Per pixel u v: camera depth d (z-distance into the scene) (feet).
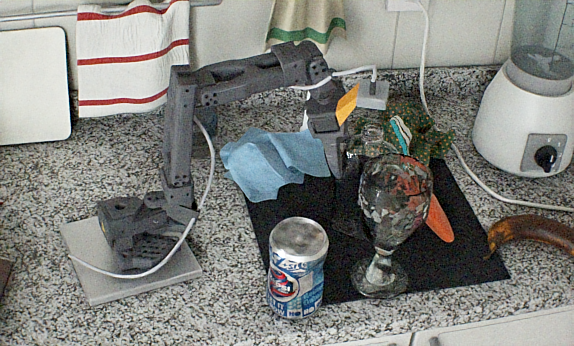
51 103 4.196
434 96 4.870
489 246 3.788
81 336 3.243
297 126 4.520
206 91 3.191
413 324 3.473
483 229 3.923
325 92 3.379
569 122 4.131
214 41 4.413
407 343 3.678
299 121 4.560
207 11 4.295
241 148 4.105
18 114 4.168
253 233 3.816
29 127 4.200
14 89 4.130
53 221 3.775
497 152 4.250
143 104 4.238
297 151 4.254
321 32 4.380
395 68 4.781
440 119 4.678
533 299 3.590
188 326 3.339
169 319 3.360
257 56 3.353
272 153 4.139
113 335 3.264
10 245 3.622
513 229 3.827
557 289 3.639
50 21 4.111
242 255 3.695
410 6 4.503
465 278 3.649
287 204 3.975
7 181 3.979
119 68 4.104
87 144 4.266
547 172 4.109
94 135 4.333
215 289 3.517
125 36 3.997
